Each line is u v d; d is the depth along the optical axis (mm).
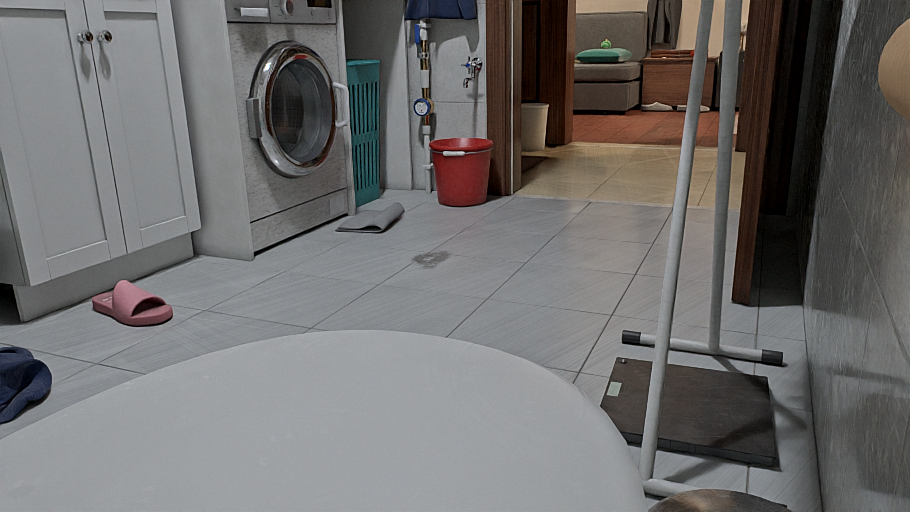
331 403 424
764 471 1118
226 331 1706
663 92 6261
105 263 1994
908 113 223
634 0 6540
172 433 397
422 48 2977
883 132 843
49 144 1759
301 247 2384
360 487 344
